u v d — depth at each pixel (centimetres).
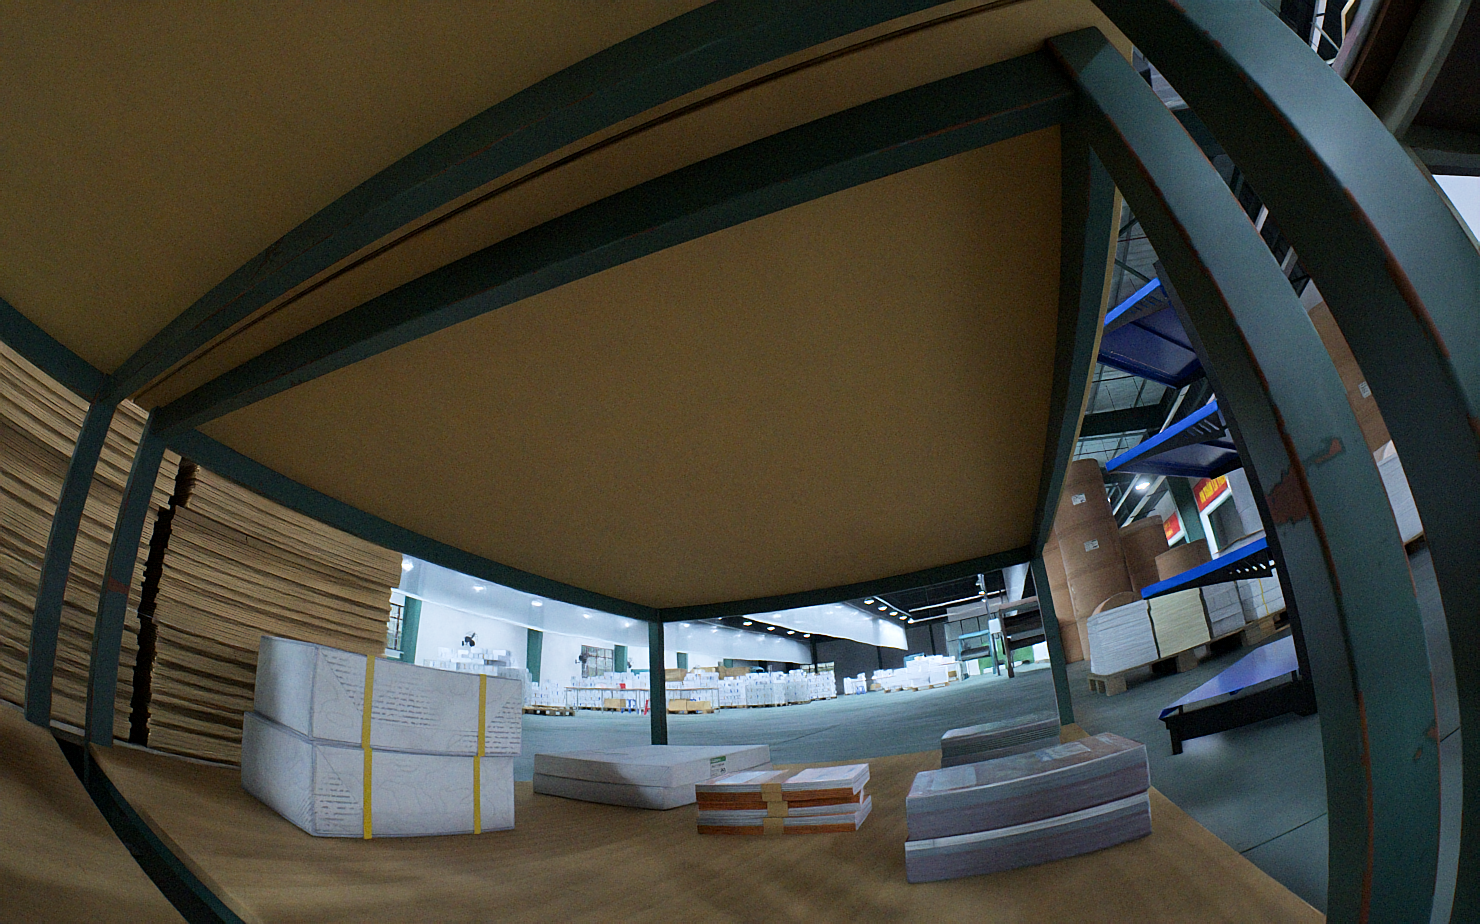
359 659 59.5
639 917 35.5
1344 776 9.6
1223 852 22.9
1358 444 15.1
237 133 34.6
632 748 126.7
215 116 33.0
